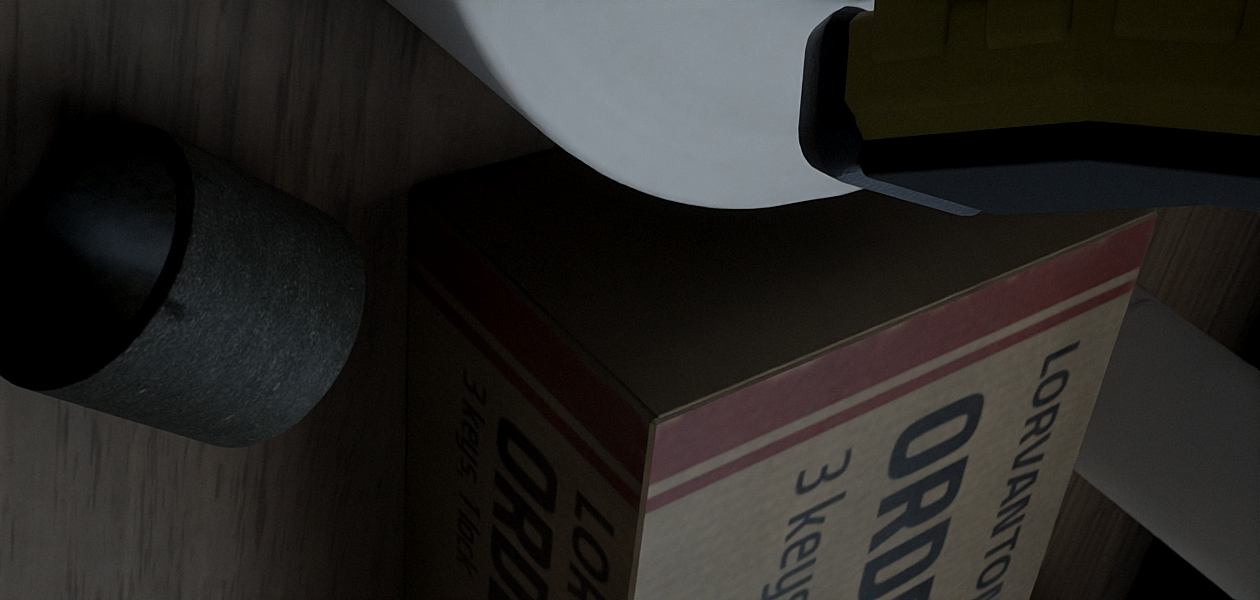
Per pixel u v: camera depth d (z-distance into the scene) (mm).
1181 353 410
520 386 250
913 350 263
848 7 122
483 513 274
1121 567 603
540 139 274
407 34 243
